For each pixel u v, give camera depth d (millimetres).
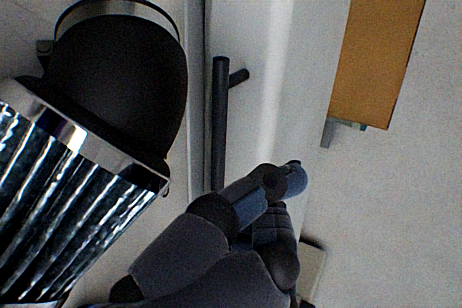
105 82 123
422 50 800
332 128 987
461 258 995
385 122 544
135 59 130
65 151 120
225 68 215
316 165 1100
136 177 126
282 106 274
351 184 1069
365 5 542
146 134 135
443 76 802
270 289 107
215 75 218
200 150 339
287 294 114
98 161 115
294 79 282
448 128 851
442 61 788
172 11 237
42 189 120
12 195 116
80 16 135
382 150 968
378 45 539
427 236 1019
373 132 957
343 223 1154
